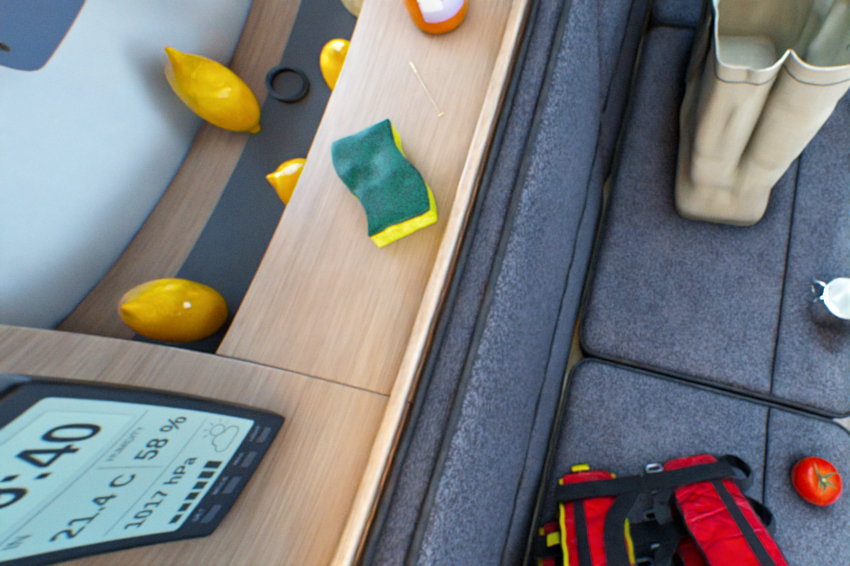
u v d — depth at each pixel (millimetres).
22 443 316
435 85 521
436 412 412
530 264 504
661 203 927
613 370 849
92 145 559
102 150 565
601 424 814
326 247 472
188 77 559
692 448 795
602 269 903
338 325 448
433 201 469
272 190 601
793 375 831
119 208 579
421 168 493
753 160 756
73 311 565
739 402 825
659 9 1075
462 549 445
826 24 754
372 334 444
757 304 861
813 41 776
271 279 464
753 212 862
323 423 423
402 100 517
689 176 848
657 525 715
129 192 583
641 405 822
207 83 561
